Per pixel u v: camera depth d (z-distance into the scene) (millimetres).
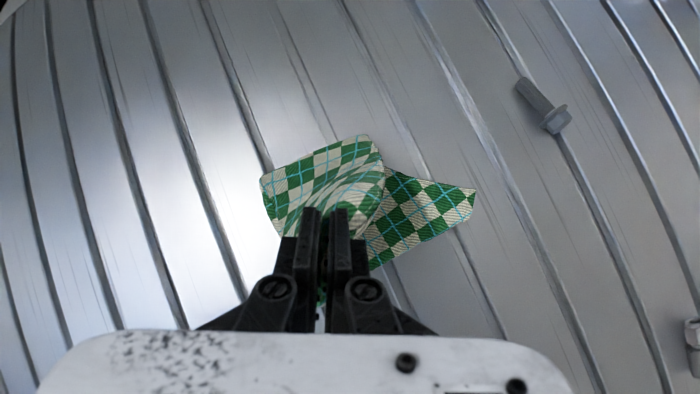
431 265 272
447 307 268
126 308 280
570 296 264
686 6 288
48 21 331
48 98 310
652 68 282
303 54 299
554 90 284
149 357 57
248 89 298
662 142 274
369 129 288
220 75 301
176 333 62
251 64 301
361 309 91
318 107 305
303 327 103
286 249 121
